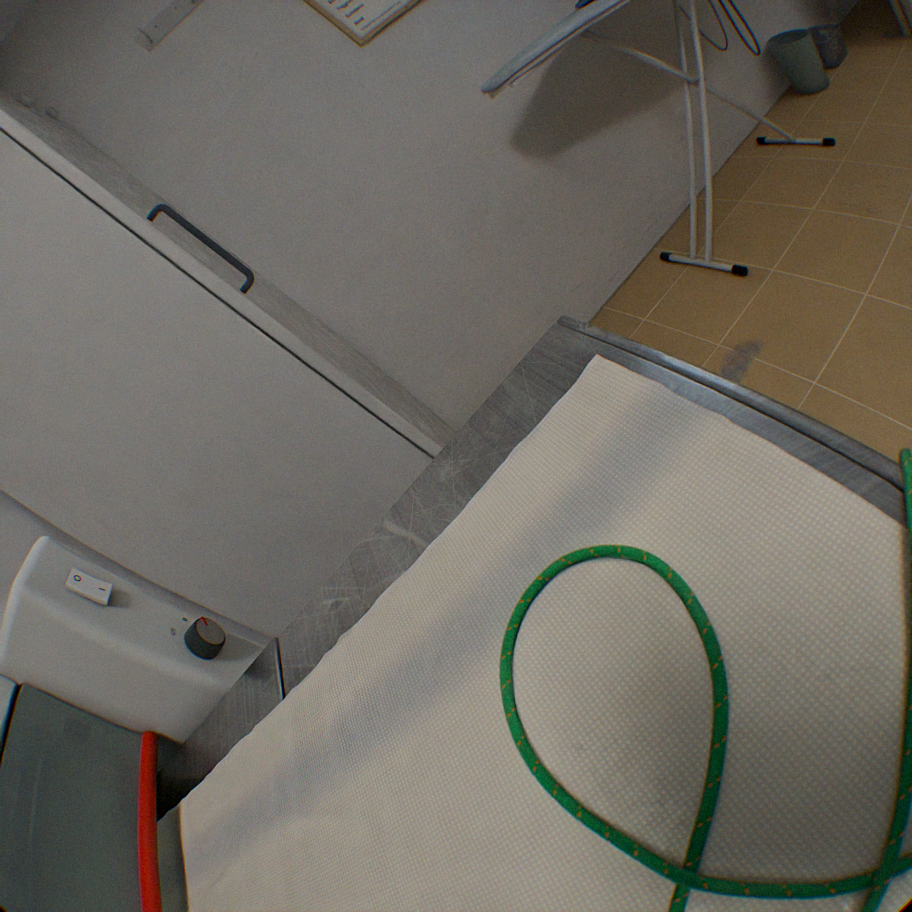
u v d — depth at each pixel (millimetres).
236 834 223
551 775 138
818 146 1222
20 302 567
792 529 128
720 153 1567
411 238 1361
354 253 1324
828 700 92
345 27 988
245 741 274
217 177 1088
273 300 968
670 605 146
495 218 1418
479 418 295
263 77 998
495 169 1346
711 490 158
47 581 268
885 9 1116
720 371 1158
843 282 960
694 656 131
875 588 98
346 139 1165
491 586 210
